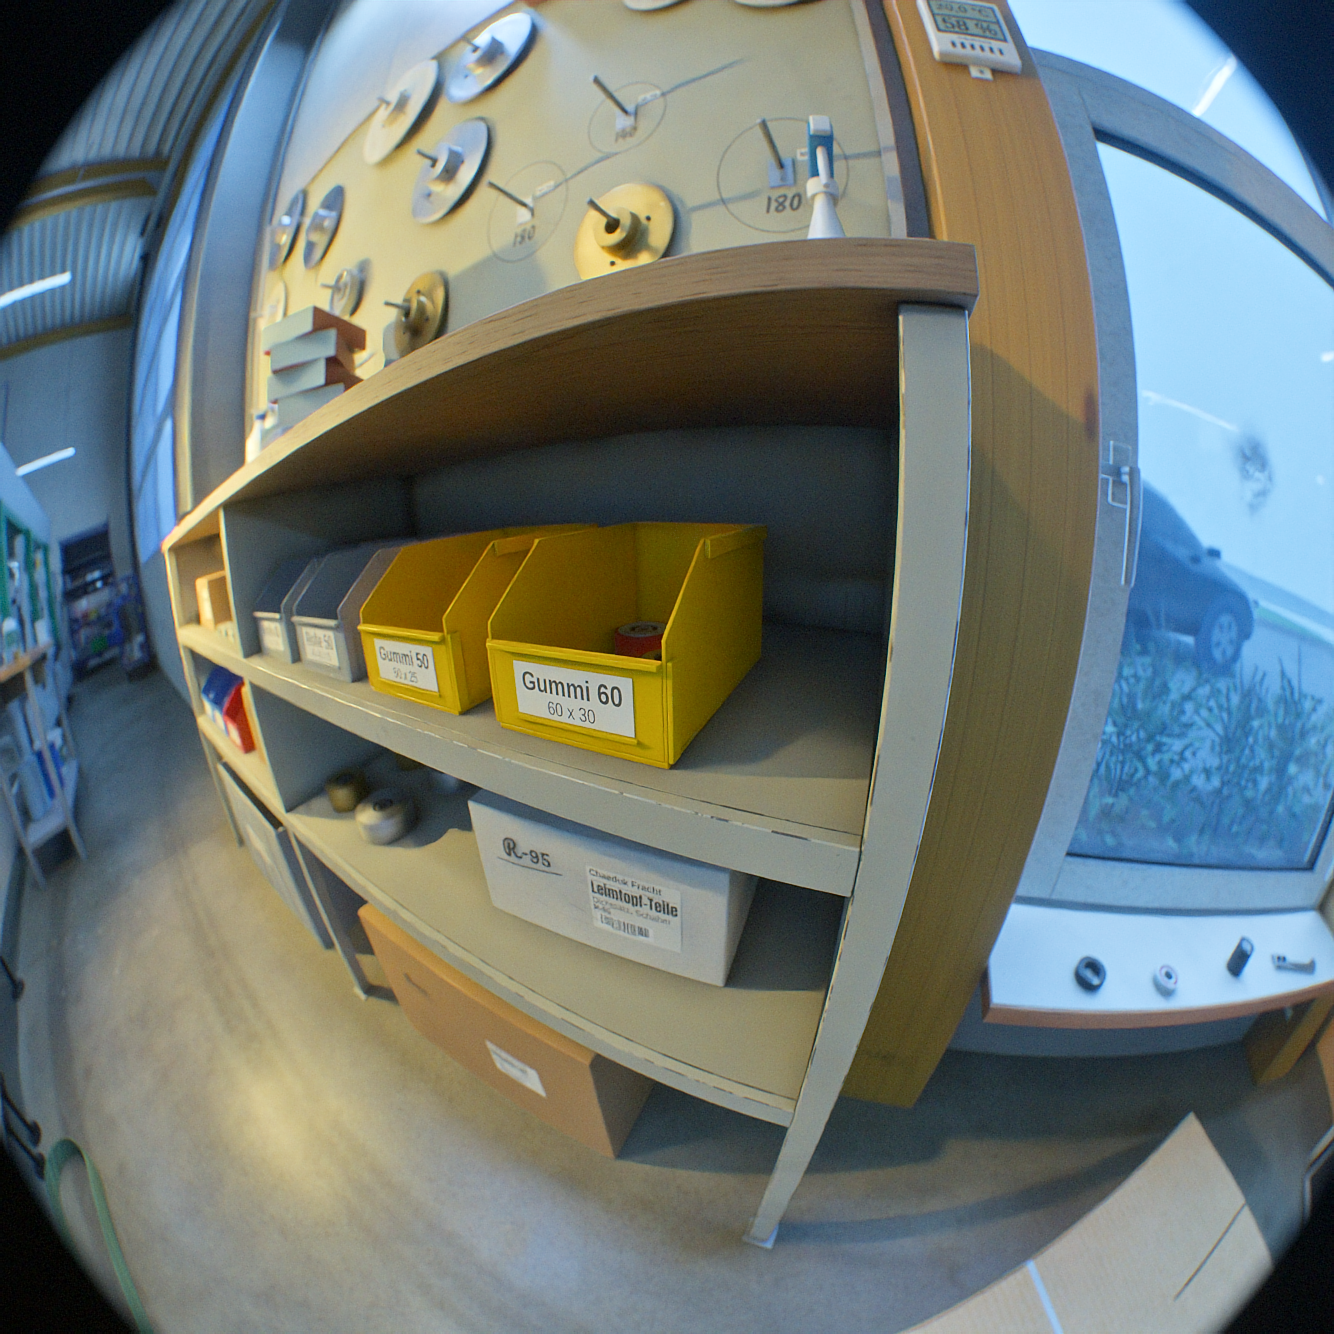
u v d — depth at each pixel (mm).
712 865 410
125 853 964
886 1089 635
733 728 360
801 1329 326
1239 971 296
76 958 484
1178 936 423
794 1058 370
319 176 704
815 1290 380
